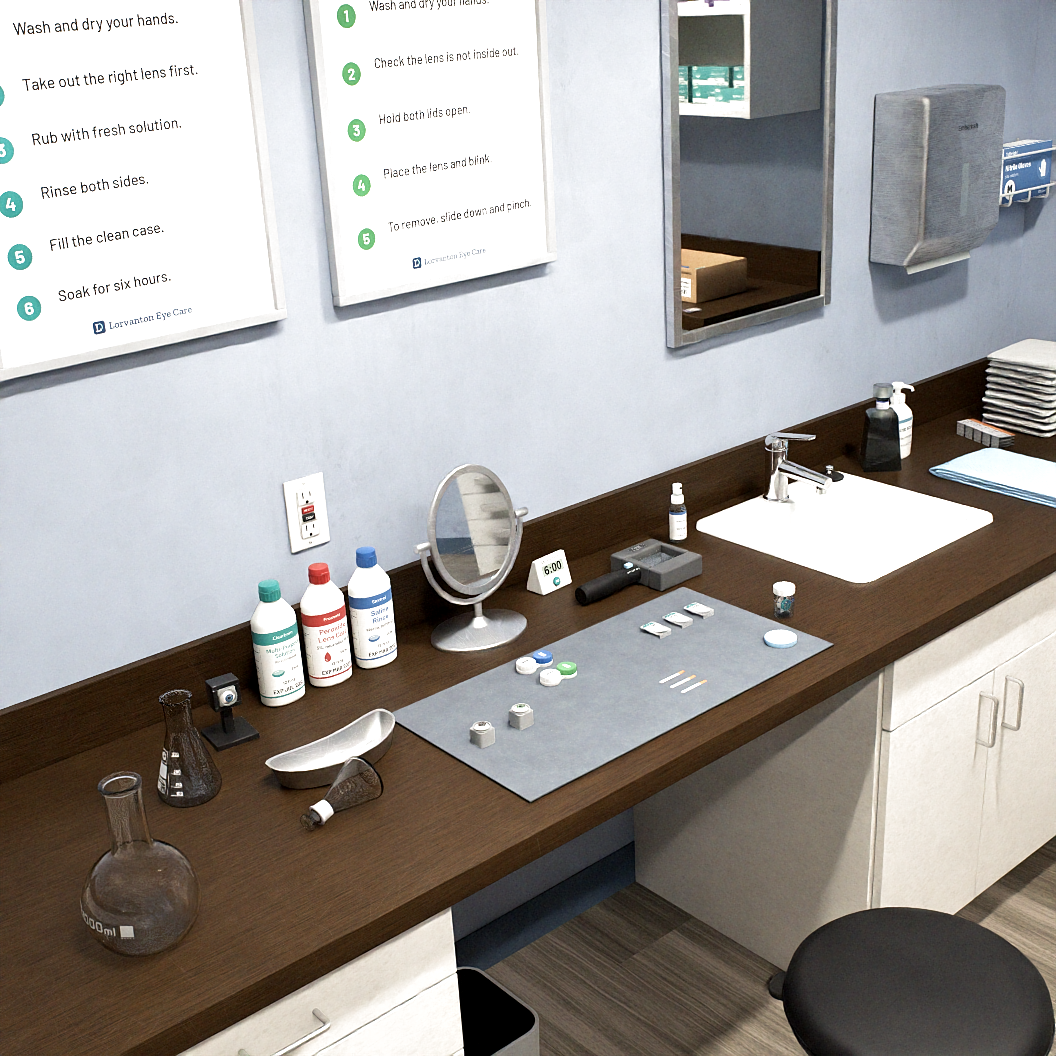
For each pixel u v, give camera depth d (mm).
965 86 2820
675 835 2727
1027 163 3038
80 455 1843
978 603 2273
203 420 1951
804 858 2459
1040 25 3061
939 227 2780
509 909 2643
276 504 2067
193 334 1883
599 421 2470
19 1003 1445
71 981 1475
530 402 2350
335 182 1969
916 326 3045
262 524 2060
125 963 1499
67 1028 1406
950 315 3122
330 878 1628
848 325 2881
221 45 1813
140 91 1757
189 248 1857
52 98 1687
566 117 2245
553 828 1713
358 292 2047
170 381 1903
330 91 1936
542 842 1706
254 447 2017
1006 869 2656
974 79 2959
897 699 2222
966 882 2556
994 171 2861
